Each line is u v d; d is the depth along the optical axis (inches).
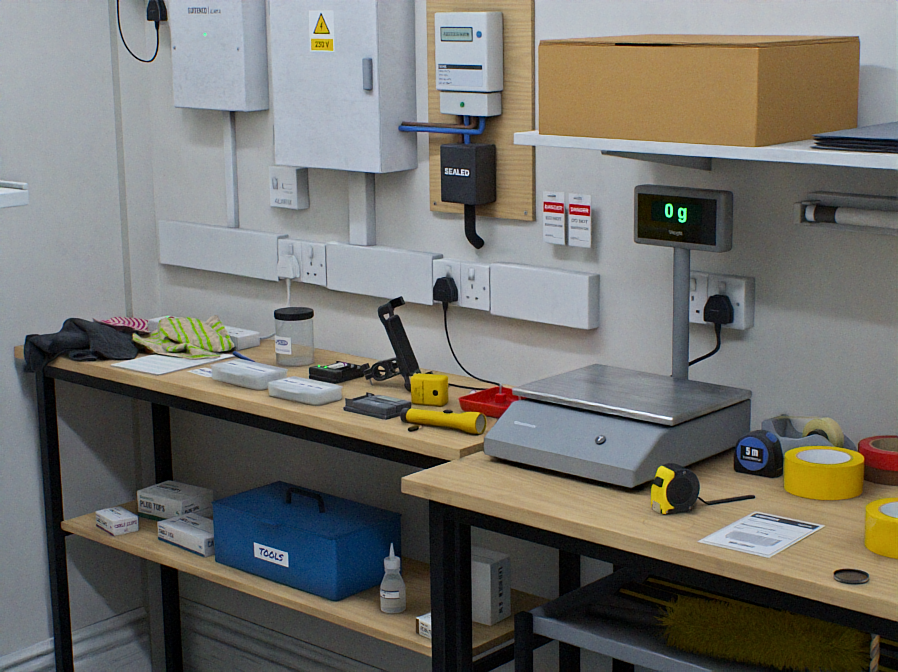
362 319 135.99
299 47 129.43
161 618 158.94
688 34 107.94
